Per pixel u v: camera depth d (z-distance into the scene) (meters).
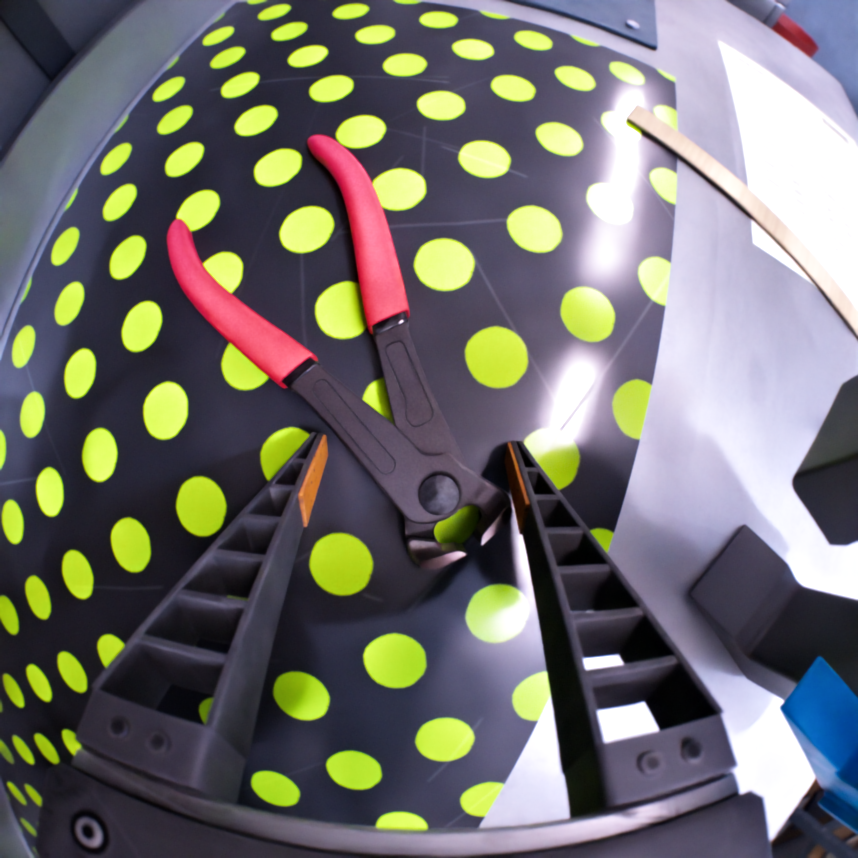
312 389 0.139
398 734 0.142
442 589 0.149
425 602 0.148
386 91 0.171
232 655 0.067
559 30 0.182
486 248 0.162
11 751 0.128
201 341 0.157
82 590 0.145
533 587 0.104
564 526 0.114
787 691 0.107
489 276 0.160
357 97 0.170
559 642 0.080
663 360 0.160
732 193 0.166
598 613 0.081
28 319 0.158
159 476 0.151
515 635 0.147
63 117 0.131
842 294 0.163
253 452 0.153
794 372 0.161
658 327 0.160
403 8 0.181
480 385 0.156
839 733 0.055
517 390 0.156
